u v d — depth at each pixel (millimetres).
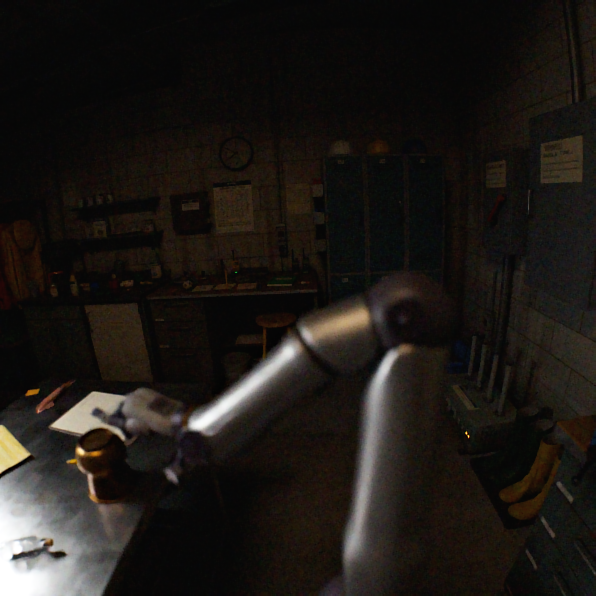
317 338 323
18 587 375
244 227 2880
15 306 2821
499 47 1734
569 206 1224
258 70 2532
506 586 878
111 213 2904
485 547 1144
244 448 412
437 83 2474
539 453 1295
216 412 368
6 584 375
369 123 2605
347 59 2471
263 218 2857
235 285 2527
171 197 2759
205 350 2488
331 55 2469
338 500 1544
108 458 589
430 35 2363
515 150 1630
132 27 1738
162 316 2437
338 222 2392
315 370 328
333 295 2531
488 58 1894
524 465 1426
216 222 2880
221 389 2720
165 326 2456
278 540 1327
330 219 2390
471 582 1003
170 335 2473
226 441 360
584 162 1091
